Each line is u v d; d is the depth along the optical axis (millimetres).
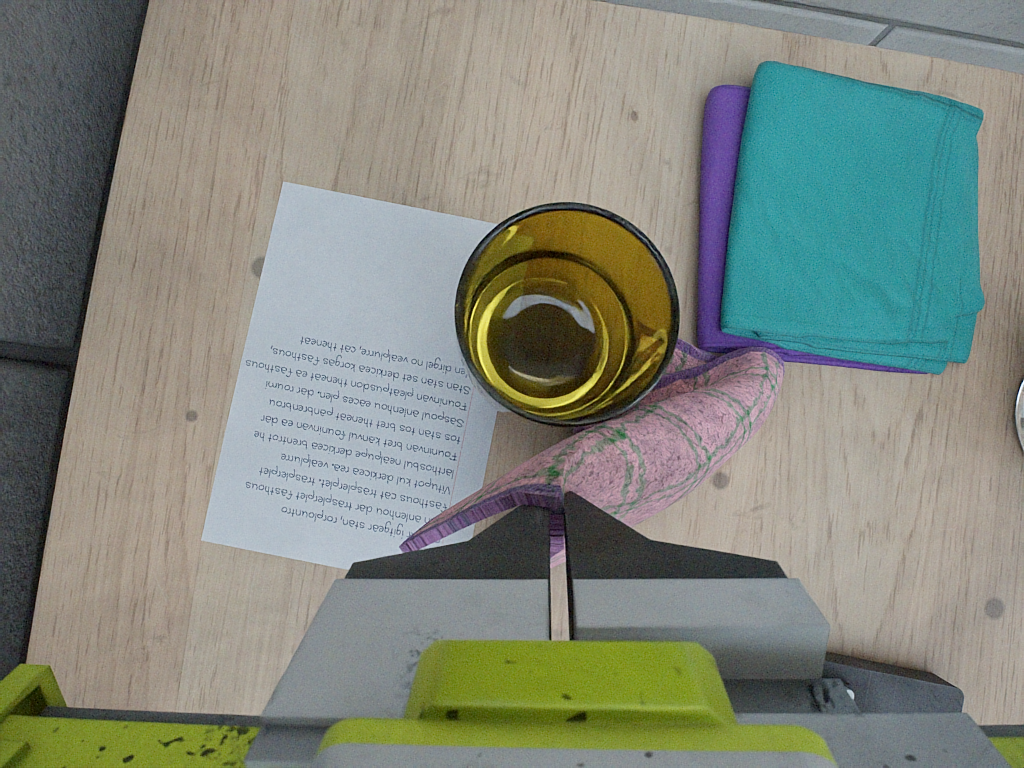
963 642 267
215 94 273
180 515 259
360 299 268
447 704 57
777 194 259
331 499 262
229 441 262
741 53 283
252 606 258
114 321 264
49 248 276
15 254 257
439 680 60
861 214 261
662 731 55
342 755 54
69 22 267
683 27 283
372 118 275
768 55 283
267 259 268
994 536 271
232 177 270
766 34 284
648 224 275
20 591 285
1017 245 281
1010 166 283
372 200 272
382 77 276
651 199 276
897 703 249
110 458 260
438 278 270
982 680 266
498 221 273
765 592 87
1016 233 281
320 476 262
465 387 267
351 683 75
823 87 258
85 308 312
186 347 265
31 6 245
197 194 269
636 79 280
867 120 262
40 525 294
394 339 267
